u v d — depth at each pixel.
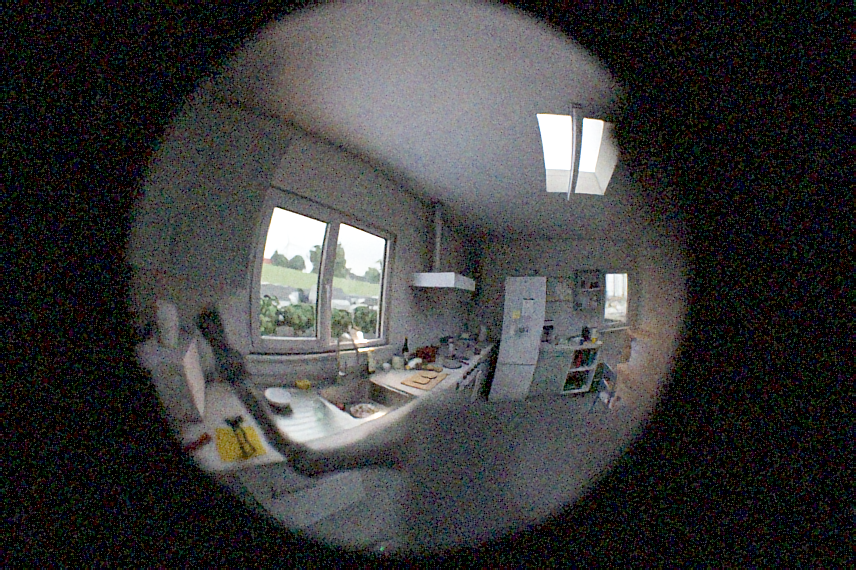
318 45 0.204
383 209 1.600
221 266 0.399
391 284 1.707
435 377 1.303
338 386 1.012
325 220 1.175
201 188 0.258
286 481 0.178
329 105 0.708
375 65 0.436
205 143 0.191
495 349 2.862
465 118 0.830
